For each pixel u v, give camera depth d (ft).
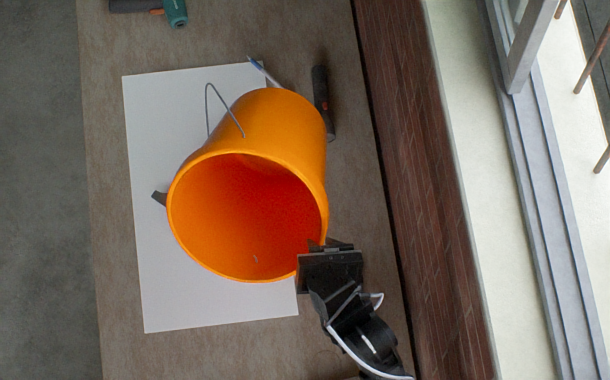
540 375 5.278
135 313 7.511
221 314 7.515
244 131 6.180
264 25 8.345
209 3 8.403
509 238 5.529
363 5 8.055
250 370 7.389
